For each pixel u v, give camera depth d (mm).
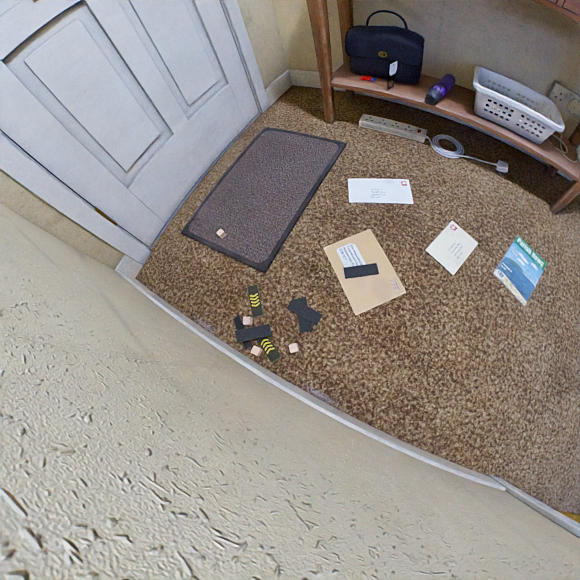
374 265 692
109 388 148
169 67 558
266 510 117
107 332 242
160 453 120
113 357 198
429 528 148
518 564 82
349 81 725
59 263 337
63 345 149
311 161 856
